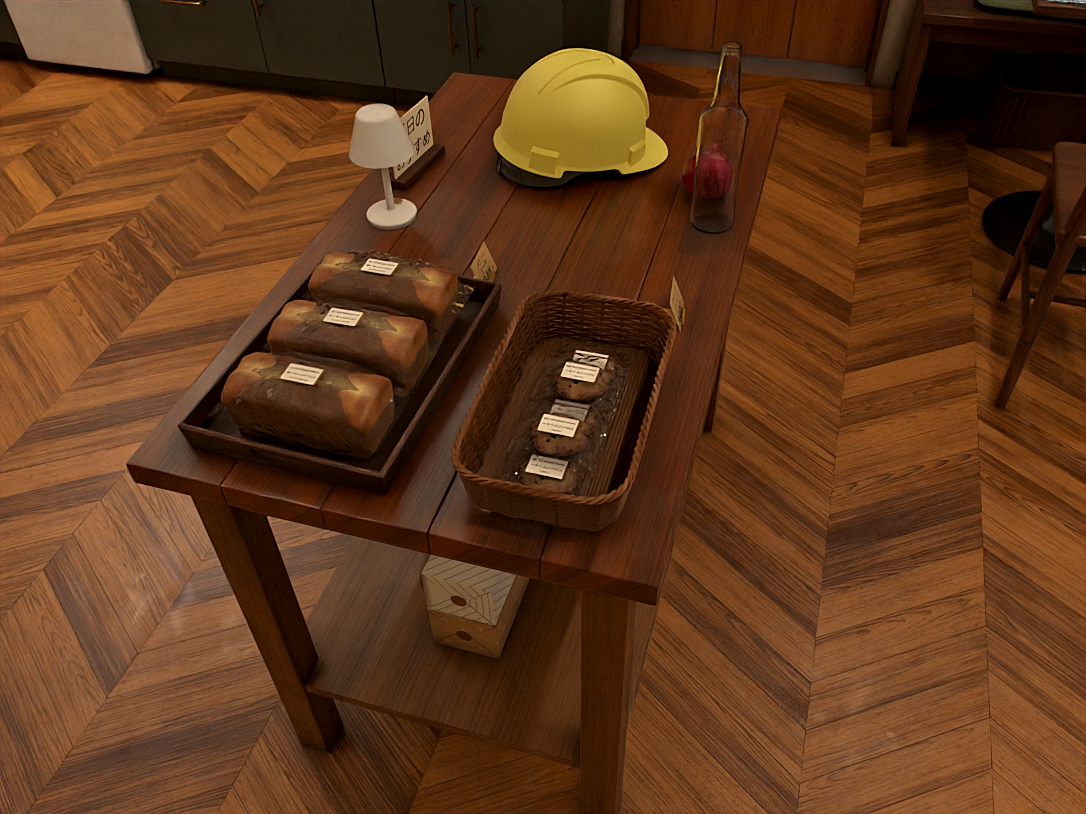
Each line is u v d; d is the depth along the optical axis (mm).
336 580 1568
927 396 2170
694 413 1098
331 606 1531
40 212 2839
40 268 2626
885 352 2284
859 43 3354
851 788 1516
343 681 1432
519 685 1421
